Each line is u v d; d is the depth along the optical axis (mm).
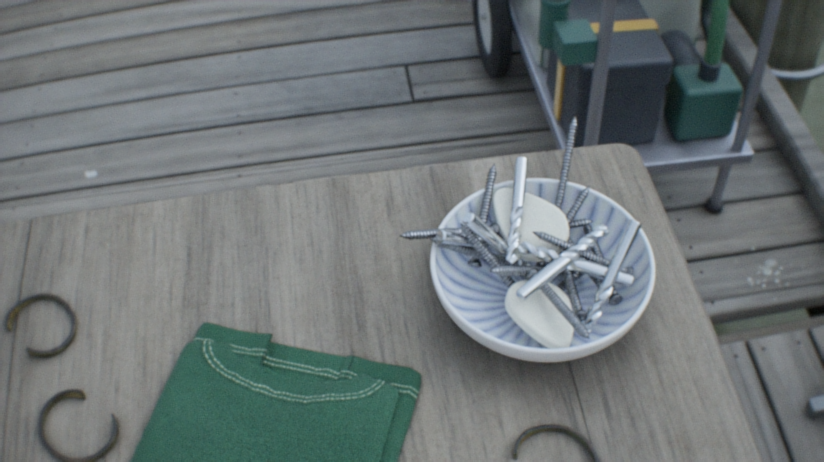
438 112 2161
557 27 1547
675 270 729
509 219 701
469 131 2114
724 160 1767
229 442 626
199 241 763
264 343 683
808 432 1562
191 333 701
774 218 1914
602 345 624
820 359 1682
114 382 671
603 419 642
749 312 1770
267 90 2233
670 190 1977
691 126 1755
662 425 636
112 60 2349
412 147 2084
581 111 1693
